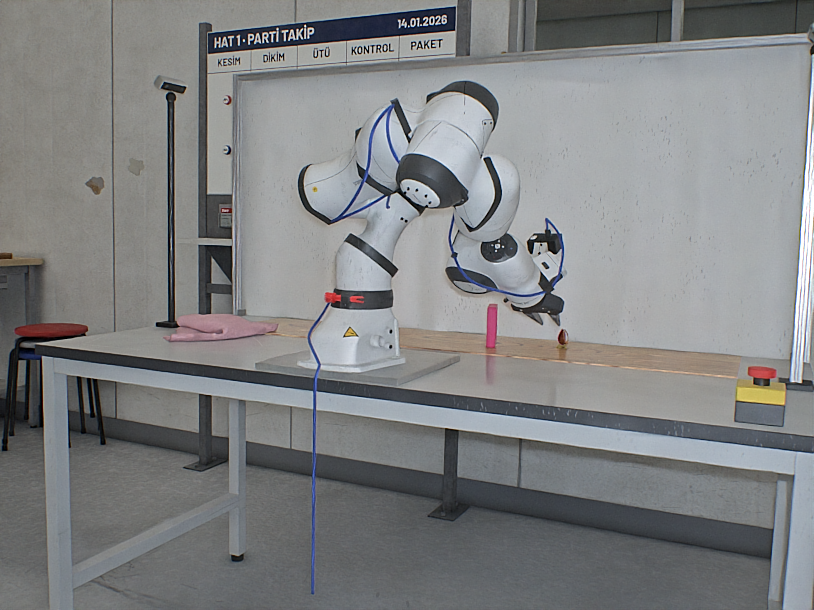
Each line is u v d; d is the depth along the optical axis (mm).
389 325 1521
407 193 1215
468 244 1558
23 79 3820
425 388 1354
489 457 2913
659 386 1419
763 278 1767
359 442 3151
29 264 3763
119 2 3515
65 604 1793
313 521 1408
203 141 3215
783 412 1132
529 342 1917
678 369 1584
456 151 1187
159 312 3554
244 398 1508
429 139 1190
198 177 3241
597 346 1877
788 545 1123
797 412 1232
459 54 2708
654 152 1855
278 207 2313
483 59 1981
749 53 1754
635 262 1890
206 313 3285
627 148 1879
